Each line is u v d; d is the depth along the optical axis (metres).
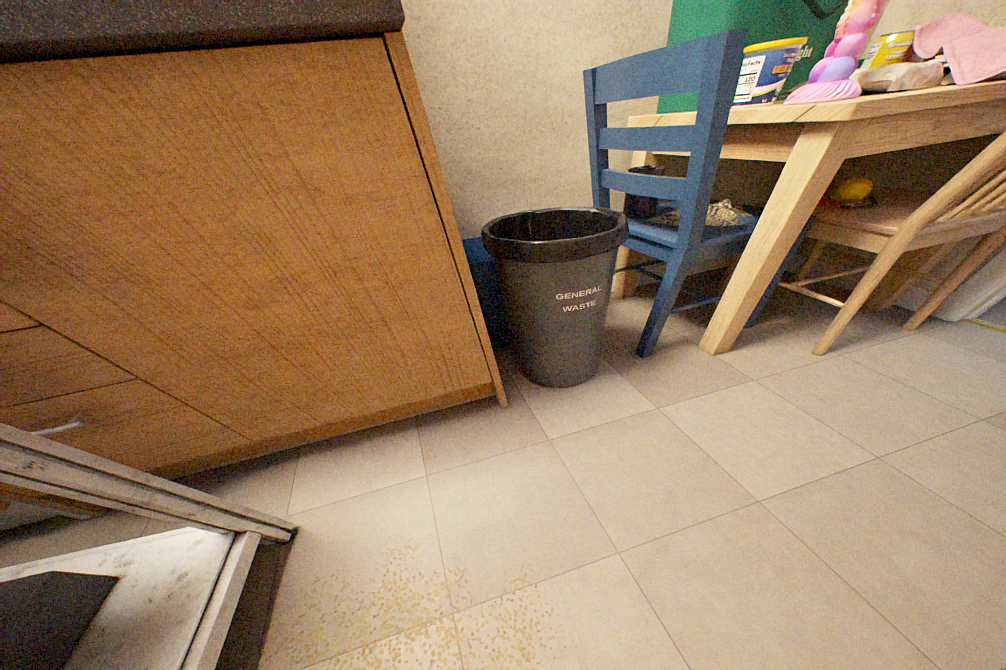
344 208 0.429
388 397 0.735
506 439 0.817
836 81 0.543
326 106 0.352
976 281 0.945
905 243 0.701
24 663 0.397
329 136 0.371
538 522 0.643
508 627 0.515
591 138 0.812
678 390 0.898
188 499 0.485
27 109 0.296
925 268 0.980
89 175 0.339
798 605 0.503
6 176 0.322
